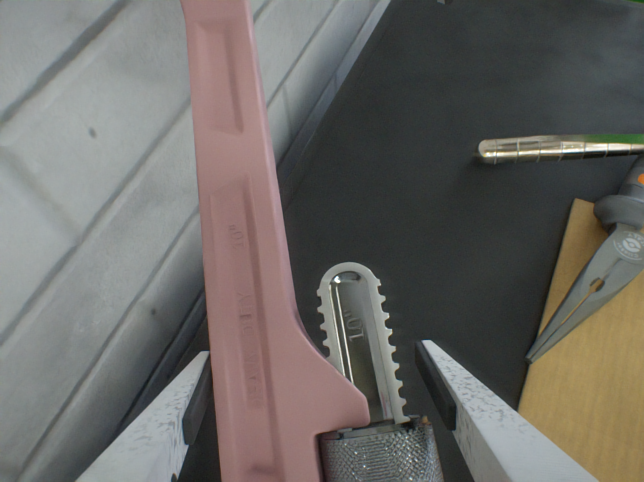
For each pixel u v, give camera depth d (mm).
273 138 431
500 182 338
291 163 492
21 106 192
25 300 226
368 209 333
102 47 221
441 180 342
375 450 107
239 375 123
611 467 238
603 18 423
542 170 341
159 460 87
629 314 278
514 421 92
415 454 108
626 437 244
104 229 261
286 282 129
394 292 299
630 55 396
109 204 259
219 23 158
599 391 257
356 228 326
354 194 341
